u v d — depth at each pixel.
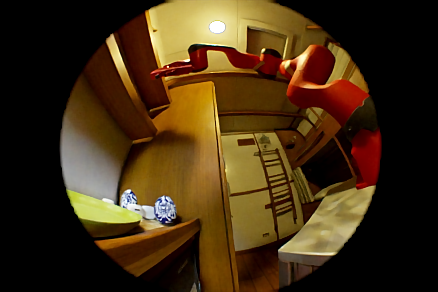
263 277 0.205
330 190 0.173
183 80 0.908
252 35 0.501
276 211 0.908
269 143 1.563
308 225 0.070
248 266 0.399
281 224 0.867
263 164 1.314
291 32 0.333
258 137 1.739
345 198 0.063
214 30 0.438
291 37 0.390
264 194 1.169
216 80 0.994
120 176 0.335
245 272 0.316
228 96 1.206
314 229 0.052
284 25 0.287
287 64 0.222
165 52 0.570
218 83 1.032
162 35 0.383
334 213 0.053
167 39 0.443
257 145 1.635
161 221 0.163
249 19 0.316
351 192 0.061
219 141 0.460
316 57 0.092
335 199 0.090
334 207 0.067
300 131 1.710
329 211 0.068
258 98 1.240
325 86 0.106
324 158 1.112
